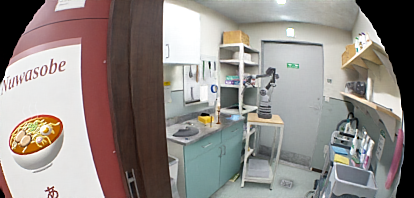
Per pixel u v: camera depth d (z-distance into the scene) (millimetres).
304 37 1936
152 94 548
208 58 2051
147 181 601
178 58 1323
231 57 2533
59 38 322
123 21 407
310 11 1370
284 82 2451
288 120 2577
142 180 589
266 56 2504
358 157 999
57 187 412
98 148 534
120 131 499
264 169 2088
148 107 547
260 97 2695
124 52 446
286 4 1406
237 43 1997
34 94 308
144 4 423
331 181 853
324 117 2104
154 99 559
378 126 785
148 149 581
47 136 372
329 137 2113
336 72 1790
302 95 2321
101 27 429
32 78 286
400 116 328
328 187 914
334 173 812
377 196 558
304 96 2304
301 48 2096
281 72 2433
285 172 2440
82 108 460
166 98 1702
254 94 2751
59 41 326
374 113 791
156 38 503
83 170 494
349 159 992
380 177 598
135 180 576
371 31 517
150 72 521
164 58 1213
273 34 2229
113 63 429
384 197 432
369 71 944
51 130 382
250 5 1670
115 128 487
